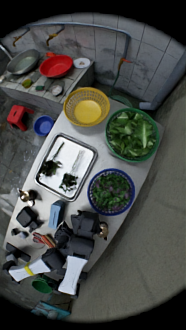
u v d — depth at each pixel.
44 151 0.806
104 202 0.672
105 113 0.754
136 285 0.290
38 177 0.797
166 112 0.927
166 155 0.644
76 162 0.749
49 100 1.261
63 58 1.141
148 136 0.651
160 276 0.235
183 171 0.418
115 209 0.687
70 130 0.803
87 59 1.179
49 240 0.755
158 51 0.686
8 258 0.603
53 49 1.168
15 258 0.640
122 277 0.397
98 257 0.745
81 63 1.190
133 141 0.692
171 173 0.510
